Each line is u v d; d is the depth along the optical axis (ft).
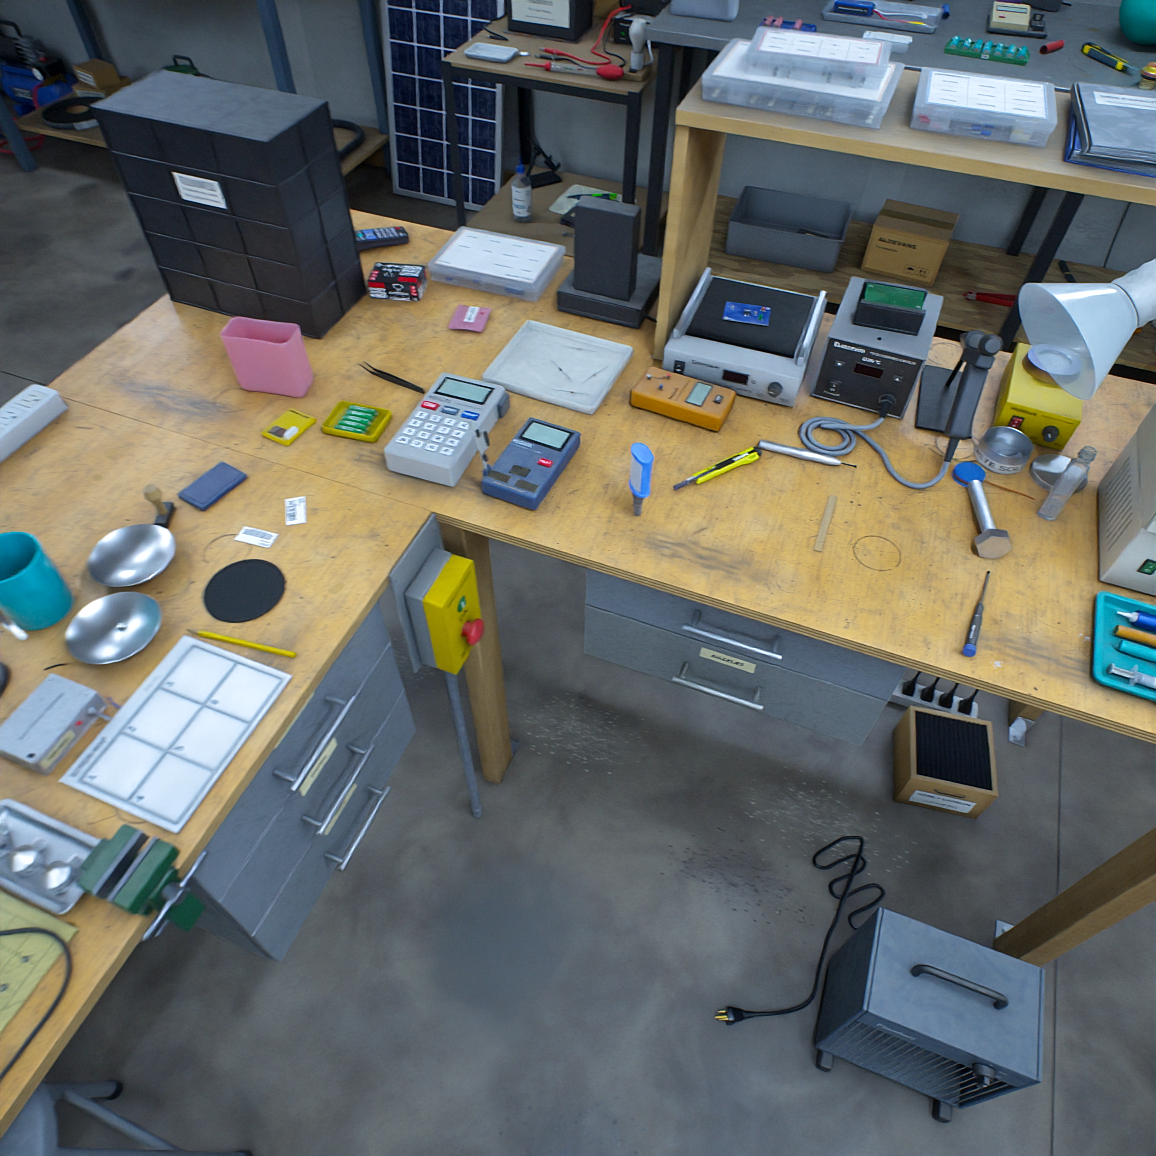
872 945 4.130
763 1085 4.663
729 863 5.469
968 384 3.597
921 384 4.180
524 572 7.060
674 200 3.674
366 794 4.047
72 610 3.257
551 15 8.659
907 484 3.724
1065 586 3.375
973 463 3.791
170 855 2.426
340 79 11.183
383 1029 4.828
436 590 3.566
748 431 3.976
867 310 3.825
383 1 9.913
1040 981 4.026
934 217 8.810
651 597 3.694
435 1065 4.713
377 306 4.635
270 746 2.921
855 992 4.170
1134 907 3.897
